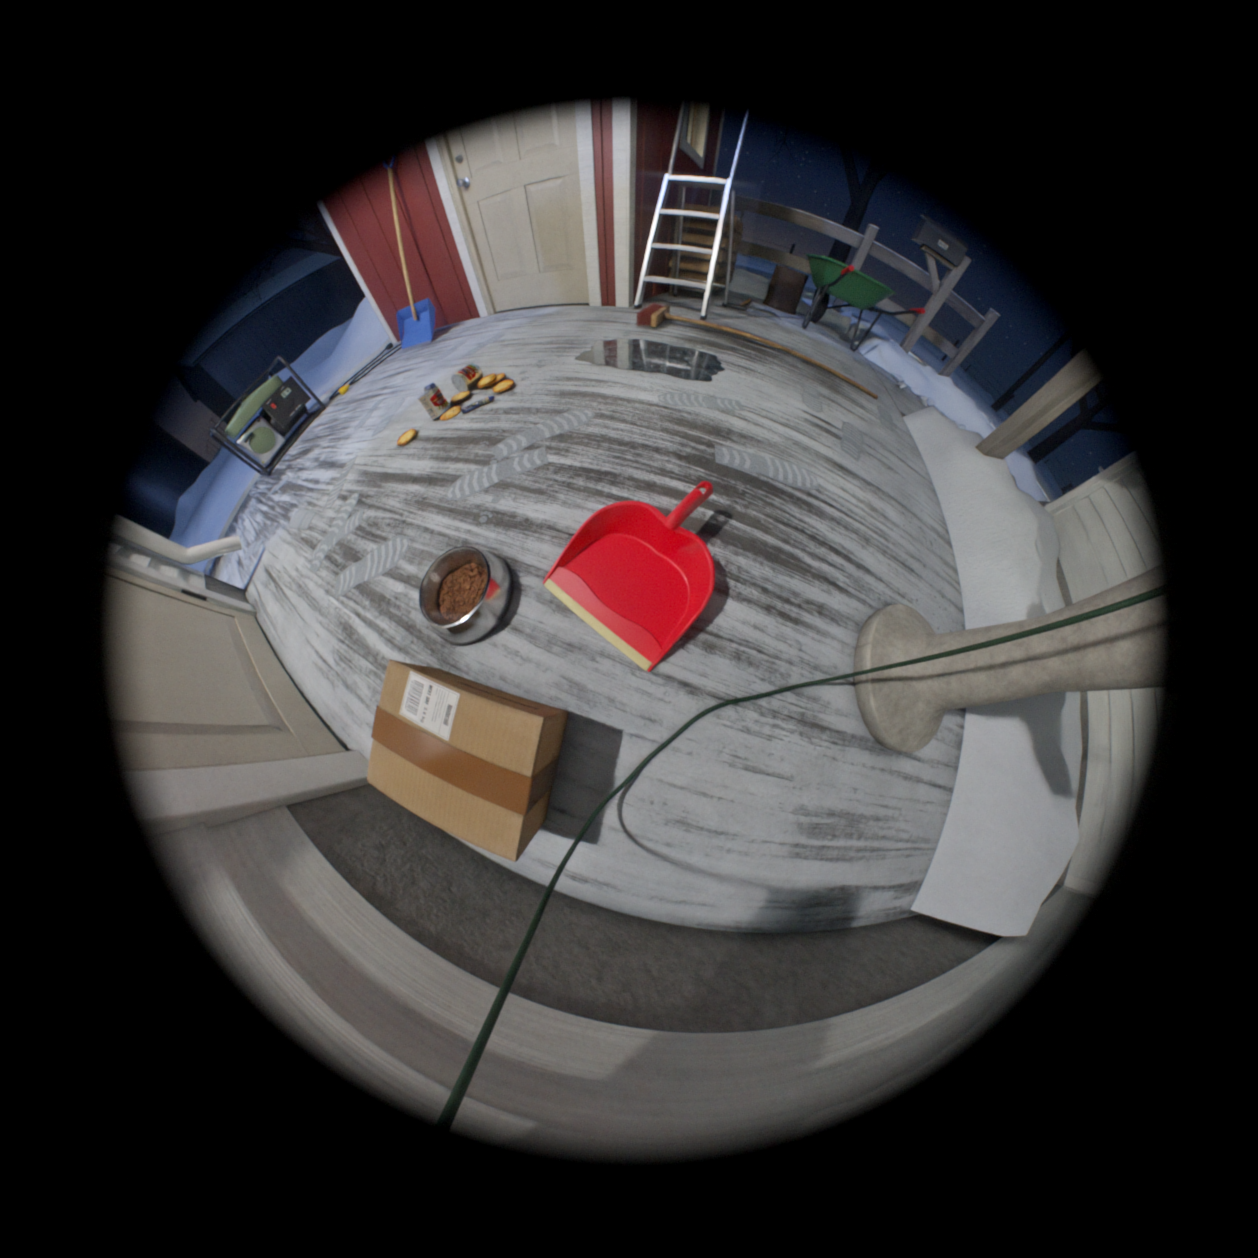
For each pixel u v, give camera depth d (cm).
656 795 34.8
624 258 60.0
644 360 64.2
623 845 32.7
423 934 12.9
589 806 34.2
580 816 33.7
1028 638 12.4
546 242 52.0
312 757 23.1
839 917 26.8
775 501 48.4
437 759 24.2
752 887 30.3
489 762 24.7
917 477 57.6
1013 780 20.1
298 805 15.3
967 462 44.3
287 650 37.6
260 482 63.0
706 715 37.9
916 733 30.7
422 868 21.7
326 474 54.5
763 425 55.9
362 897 12.1
